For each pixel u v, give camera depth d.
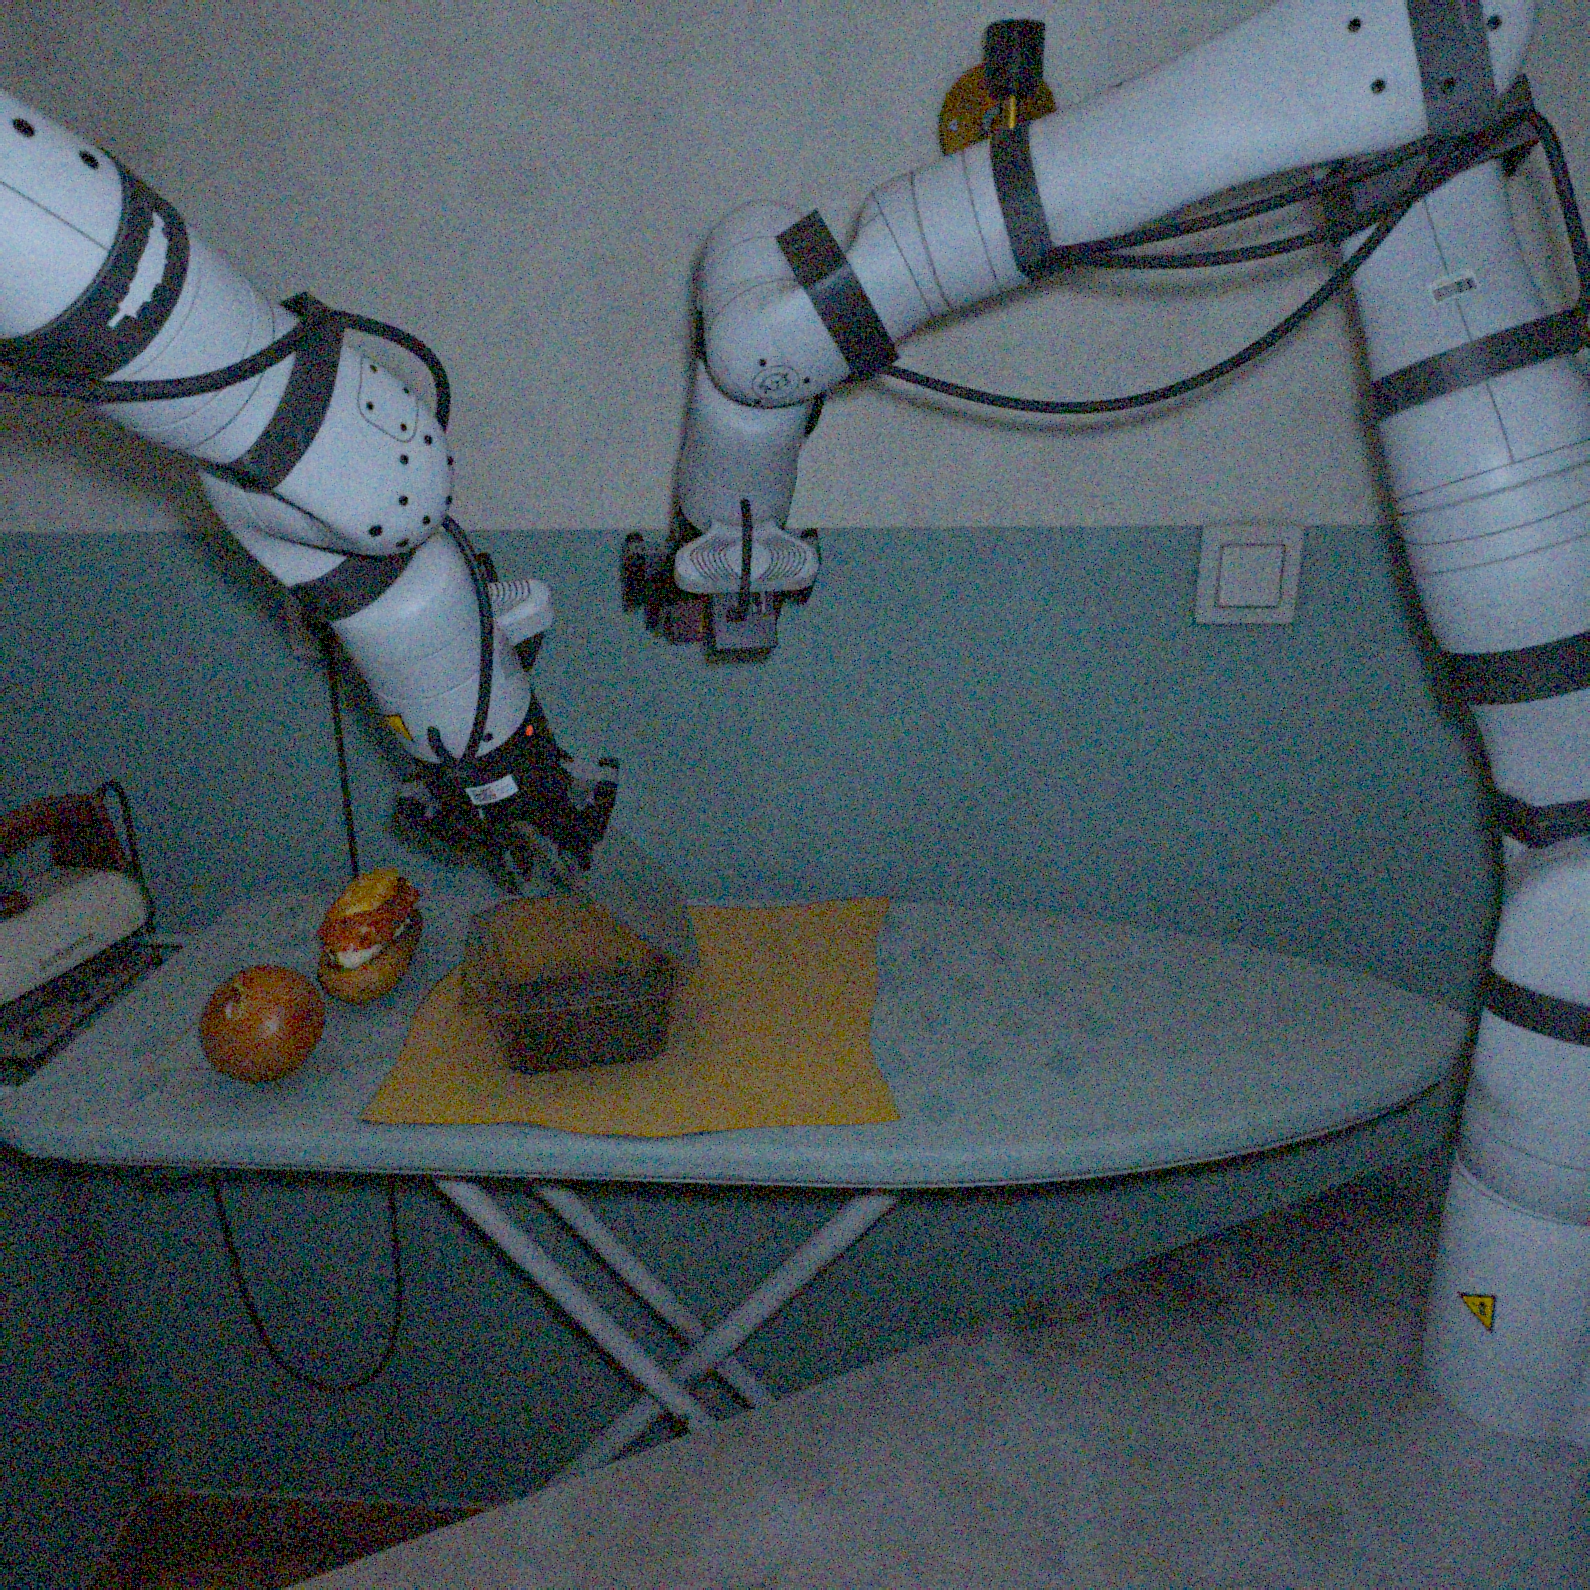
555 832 0.741
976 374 1.009
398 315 1.025
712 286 0.648
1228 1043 0.877
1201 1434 0.683
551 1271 0.989
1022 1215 1.273
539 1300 1.354
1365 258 0.560
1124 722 1.095
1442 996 1.160
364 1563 0.618
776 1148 0.772
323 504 0.482
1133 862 1.137
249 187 1.001
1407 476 0.595
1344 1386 0.713
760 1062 0.862
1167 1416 0.695
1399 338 0.600
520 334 1.024
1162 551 1.044
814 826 1.148
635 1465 0.670
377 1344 1.391
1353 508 1.023
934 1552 0.619
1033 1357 0.737
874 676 1.097
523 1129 0.792
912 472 1.038
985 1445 0.679
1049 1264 1.291
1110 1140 0.775
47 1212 1.308
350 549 0.518
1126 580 1.054
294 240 1.012
